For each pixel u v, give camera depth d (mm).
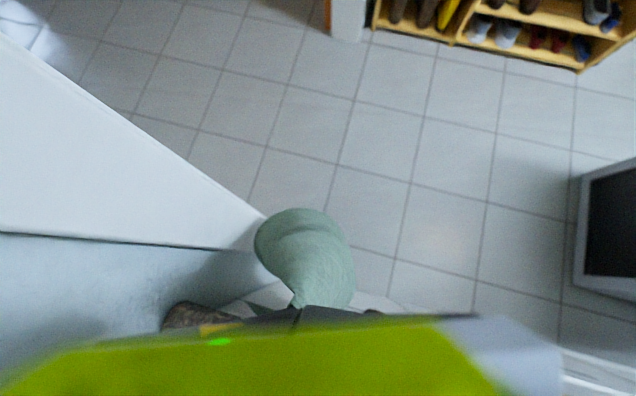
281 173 1216
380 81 1316
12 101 87
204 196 224
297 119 1276
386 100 1293
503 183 1193
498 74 1317
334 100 1297
